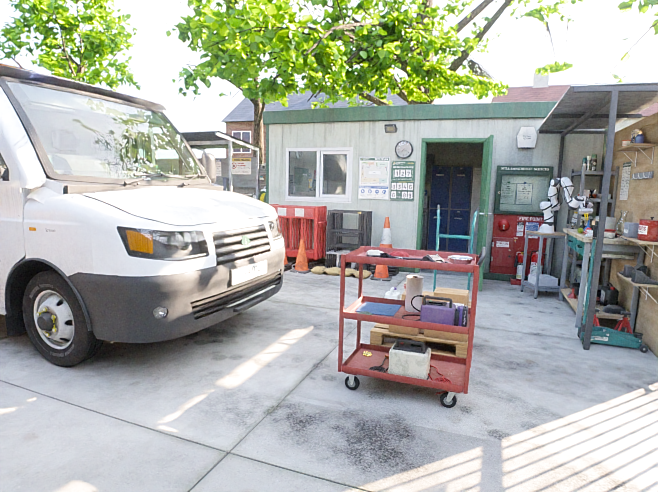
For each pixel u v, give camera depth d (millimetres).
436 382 2505
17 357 3073
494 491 1825
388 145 6584
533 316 4485
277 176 7328
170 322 2705
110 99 3803
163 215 2747
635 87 3144
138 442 2118
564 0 7314
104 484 1796
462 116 6096
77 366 2974
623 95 3589
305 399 2629
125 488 1780
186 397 2604
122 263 2576
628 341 3524
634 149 4097
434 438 2234
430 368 2738
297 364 3151
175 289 2684
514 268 6165
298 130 7074
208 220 3025
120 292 2597
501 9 7804
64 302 2869
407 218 6639
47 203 2699
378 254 2852
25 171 2715
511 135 5947
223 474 1906
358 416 2445
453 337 3341
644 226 3383
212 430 2257
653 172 3757
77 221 2598
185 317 2777
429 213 8787
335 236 6679
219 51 5579
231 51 11952
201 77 5737
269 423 2346
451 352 3400
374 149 6670
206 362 3136
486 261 6305
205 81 5698
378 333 3523
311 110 6892
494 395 2721
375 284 5843
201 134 9279
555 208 5206
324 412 2481
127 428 2238
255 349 3418
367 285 5772
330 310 4561
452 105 6123
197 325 2885
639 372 3074
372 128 6635
